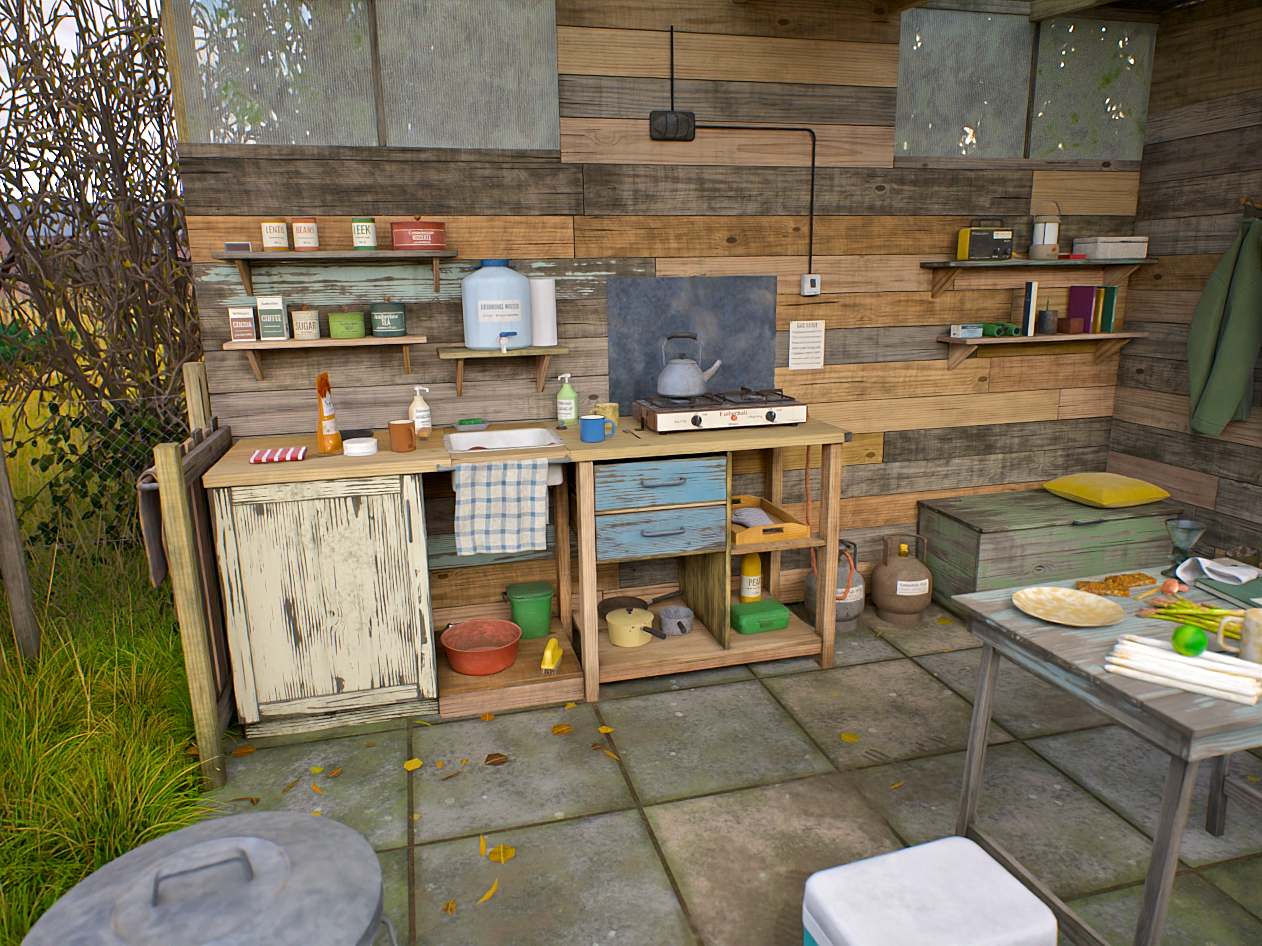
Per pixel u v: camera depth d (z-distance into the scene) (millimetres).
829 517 2947
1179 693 1434
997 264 3295
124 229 3608
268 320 2764
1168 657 1495
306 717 2697
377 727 2730
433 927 1885
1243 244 3064
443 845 2157
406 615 2644
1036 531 3339
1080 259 3386
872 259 3377
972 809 1926
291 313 2883
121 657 3096
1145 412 3658
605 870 2056
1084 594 1830
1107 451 3877
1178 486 3524
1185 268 3420
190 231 2755
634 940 1838
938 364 3554
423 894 1987
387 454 2627
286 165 2783
